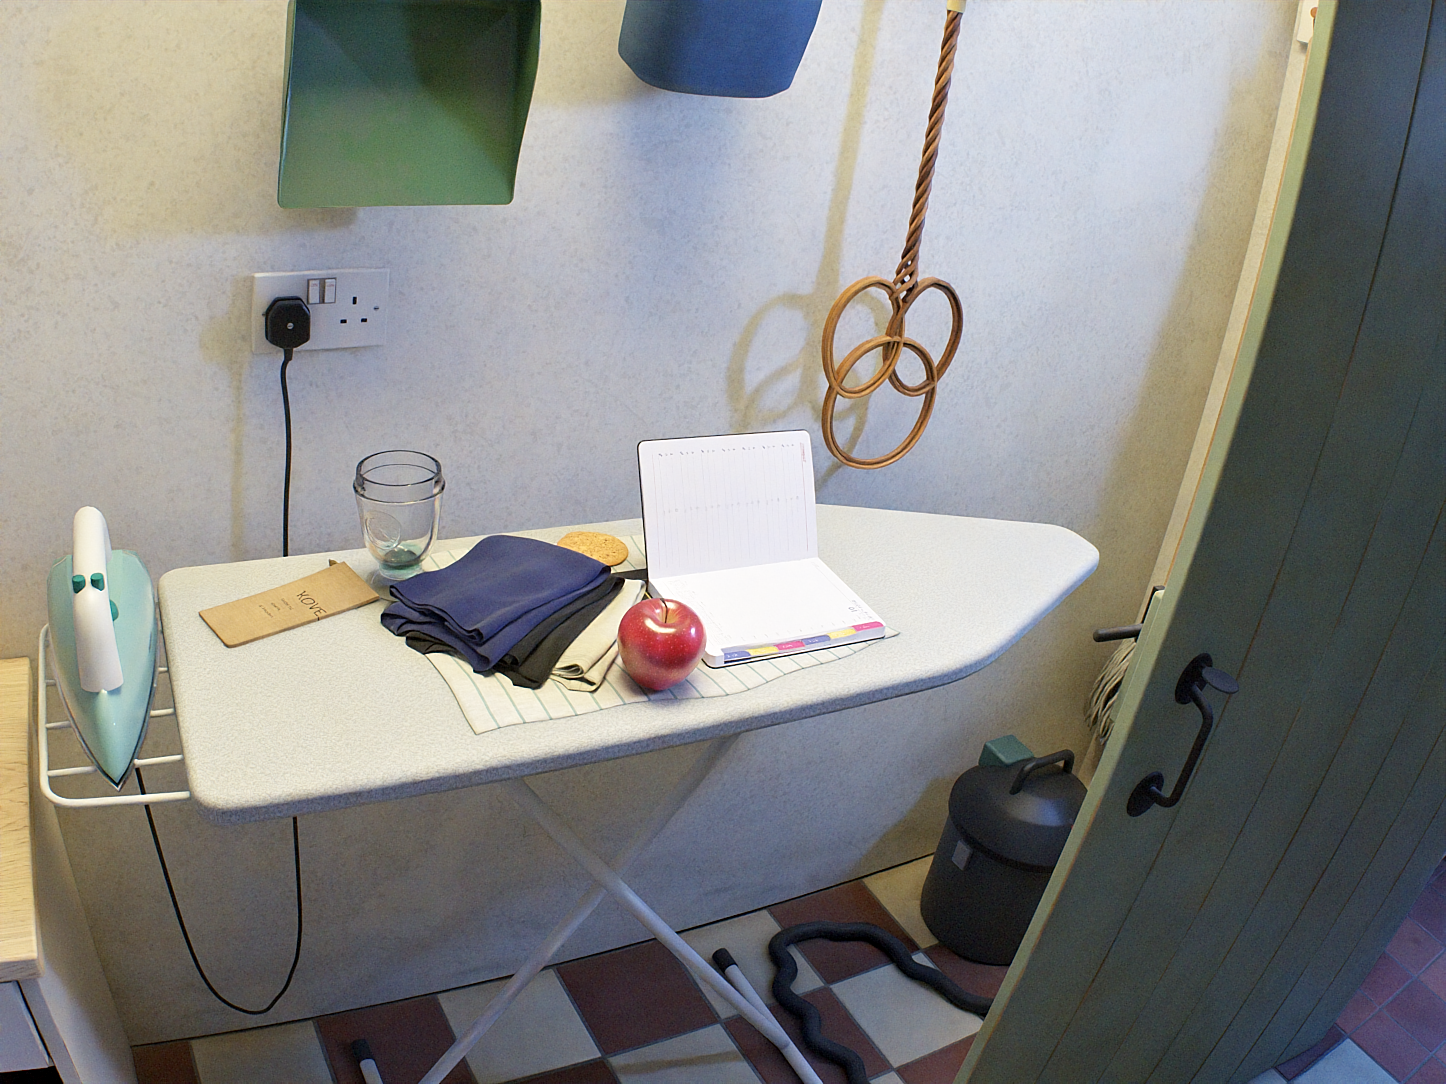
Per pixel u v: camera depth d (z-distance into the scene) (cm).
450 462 128.5
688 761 169.2
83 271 98.6
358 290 112.9
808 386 148.1
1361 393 87.6
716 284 134.7
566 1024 165.8
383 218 111.9
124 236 99.2
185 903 136.9
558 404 131.9
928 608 123.1
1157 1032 133.2
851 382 151.2
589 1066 158.8
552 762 93.2
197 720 87.6
